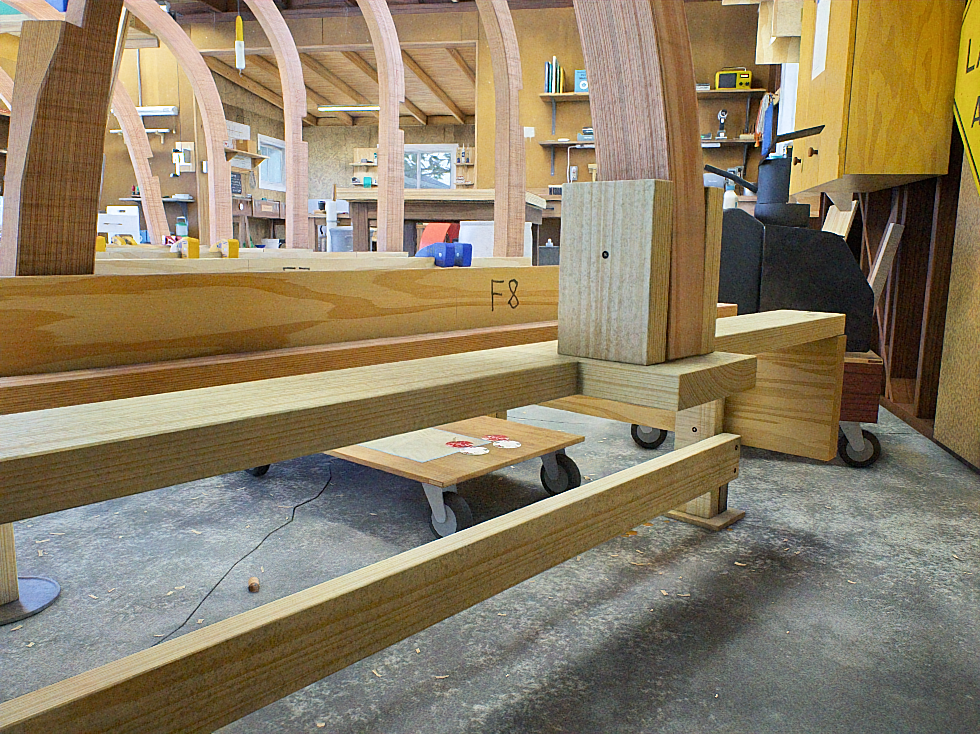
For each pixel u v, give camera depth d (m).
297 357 0.837
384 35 2.341
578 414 2.609
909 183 2.641
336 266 1.557
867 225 3.144
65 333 0.702
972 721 0.947
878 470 2.009
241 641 0.755
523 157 1.967
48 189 0.695
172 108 6.933
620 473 1.297
